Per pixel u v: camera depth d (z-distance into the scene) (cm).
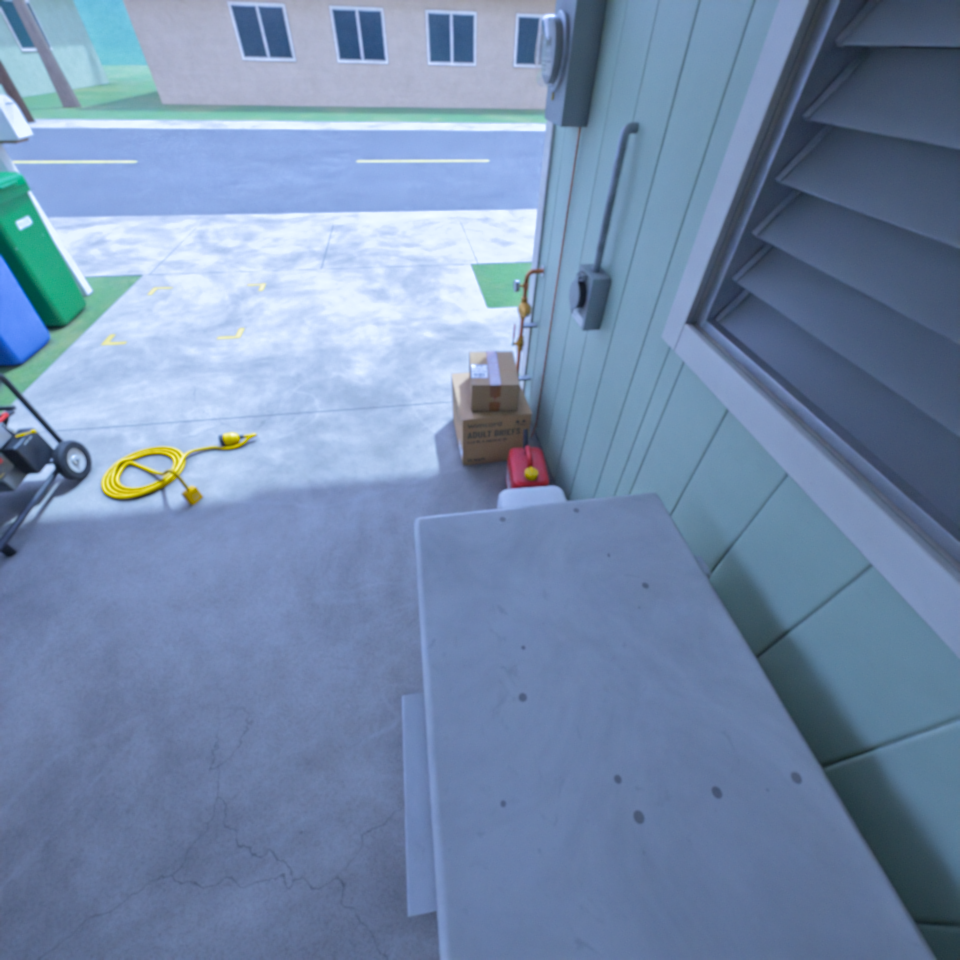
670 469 110.2
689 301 94.2
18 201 276.2
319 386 267.0
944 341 57.1
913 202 56.7
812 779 57.5
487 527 86.1
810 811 55.1
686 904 48.8
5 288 263.7
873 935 47.5
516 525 86.6
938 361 56.9
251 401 254.5
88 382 264.3
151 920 105.1
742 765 58.5
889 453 61.7
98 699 139.5
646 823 53.9
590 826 53.5
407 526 191.9
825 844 52.8
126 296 350.9
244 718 136.6
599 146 131.7
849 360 65.6
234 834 116.7
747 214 79.6
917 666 57.1
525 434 195.4
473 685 64.9
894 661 60.0
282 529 189.1
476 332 321.3
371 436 234.7
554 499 160.0
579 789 56.2
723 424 89.4
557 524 87.1
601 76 126.3
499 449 216.4
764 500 80.5
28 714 136.0
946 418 54.4
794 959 46.1
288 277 386.1
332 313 337.9
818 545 70.0
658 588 77.3
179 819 118.7
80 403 249.3
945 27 51.2
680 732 61.1
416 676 146.8
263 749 130.8
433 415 249.1
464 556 81.1
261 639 154.5
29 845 114.2
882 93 59.8
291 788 124.2
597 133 132.2
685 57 90.5
